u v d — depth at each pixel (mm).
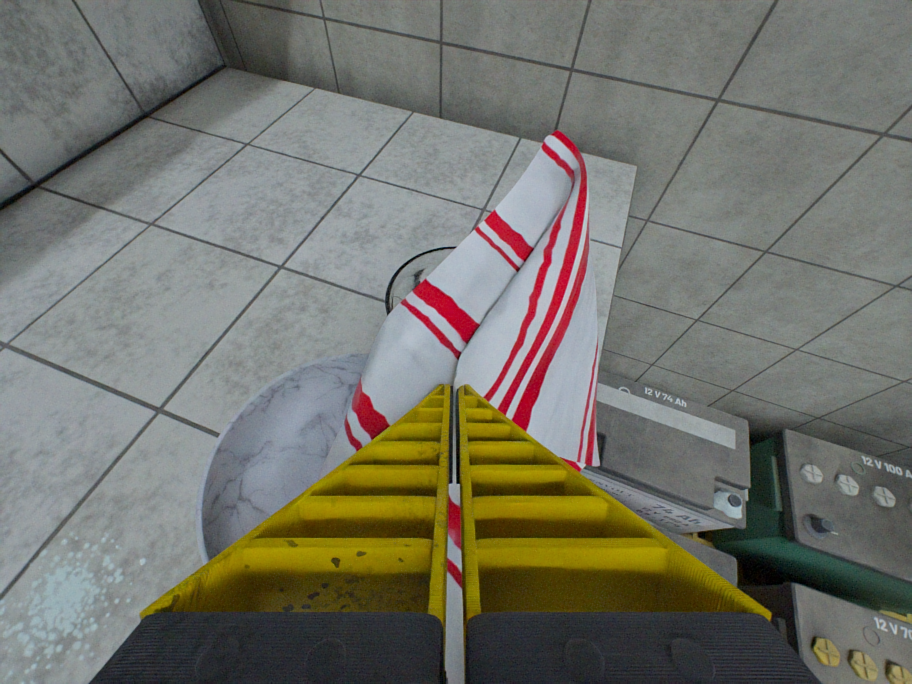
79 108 391
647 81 388
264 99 481
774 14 321
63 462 241
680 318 621
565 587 62
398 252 349
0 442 246
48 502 228
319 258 341
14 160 358
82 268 325
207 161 410
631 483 587
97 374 273
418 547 60
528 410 169
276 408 215
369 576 61
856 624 478
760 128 386
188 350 286
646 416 627
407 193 394
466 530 63
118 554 216
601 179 420
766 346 604
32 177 374
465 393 141
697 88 378
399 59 456
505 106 456
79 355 281
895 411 617
